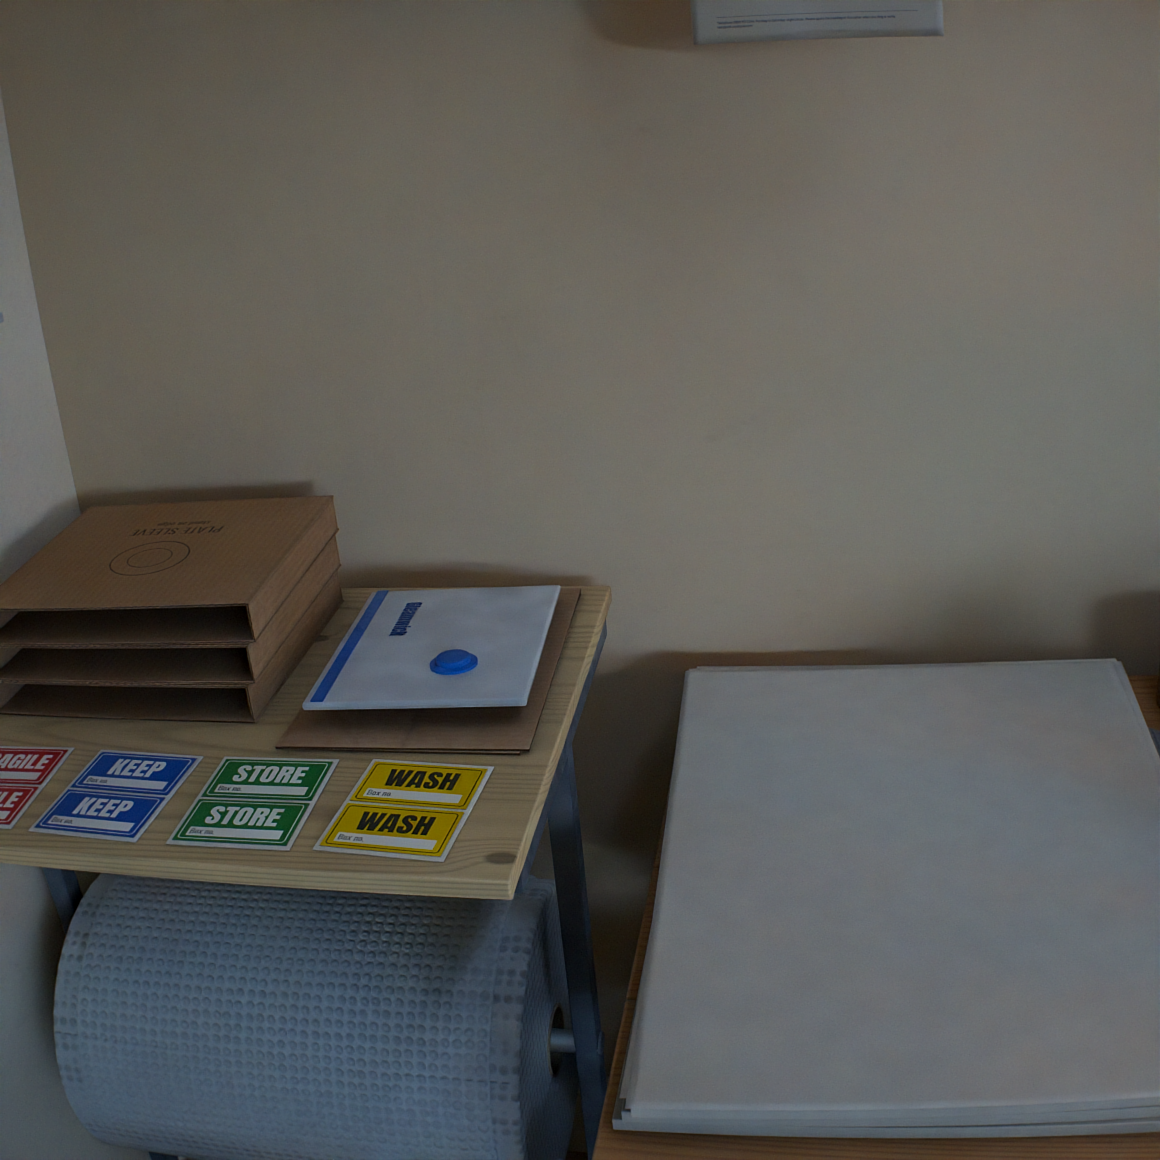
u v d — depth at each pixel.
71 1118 1.469
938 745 1.241
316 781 1.120
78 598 1.224
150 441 1.501
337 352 1.417
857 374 1.328
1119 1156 0.805
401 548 1.501
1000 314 1.275
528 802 1.068
